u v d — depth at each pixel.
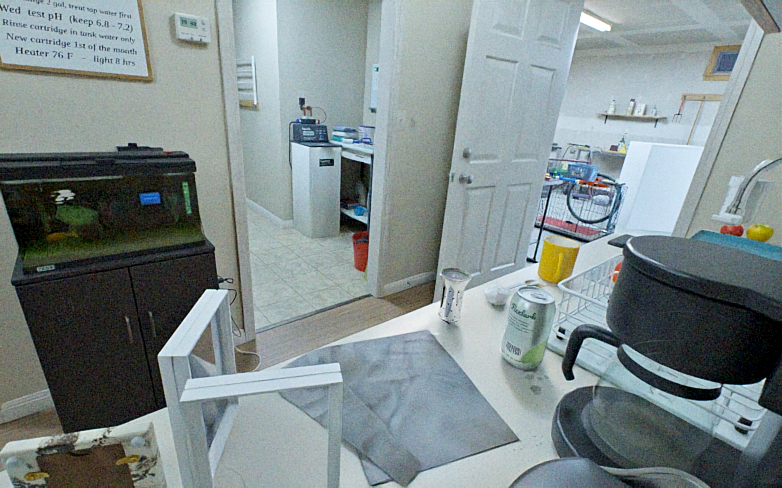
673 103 5.599
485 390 0.529
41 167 1.053
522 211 2.556
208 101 1.542
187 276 1.379
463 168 2.080
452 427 0.460
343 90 3.750
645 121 5.913
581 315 0.745
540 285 0.873
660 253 0.345
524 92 2.151
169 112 1.468
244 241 1.834
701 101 5.301
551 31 2.109
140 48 1.339
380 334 0.640
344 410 0.464
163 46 1.389
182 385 0.316
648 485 0.185
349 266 3.061
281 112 3.424
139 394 1.408
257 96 3.743
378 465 0.403
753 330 0.291
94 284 1.199
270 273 2.836
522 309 0.543
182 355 0.305
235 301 1.918
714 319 0.298
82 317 1.208
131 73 1.346
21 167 1.027
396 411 0.479
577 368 0.591
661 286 0.321
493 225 2.416
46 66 1.204
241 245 1.824
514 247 2.649
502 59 1.973
